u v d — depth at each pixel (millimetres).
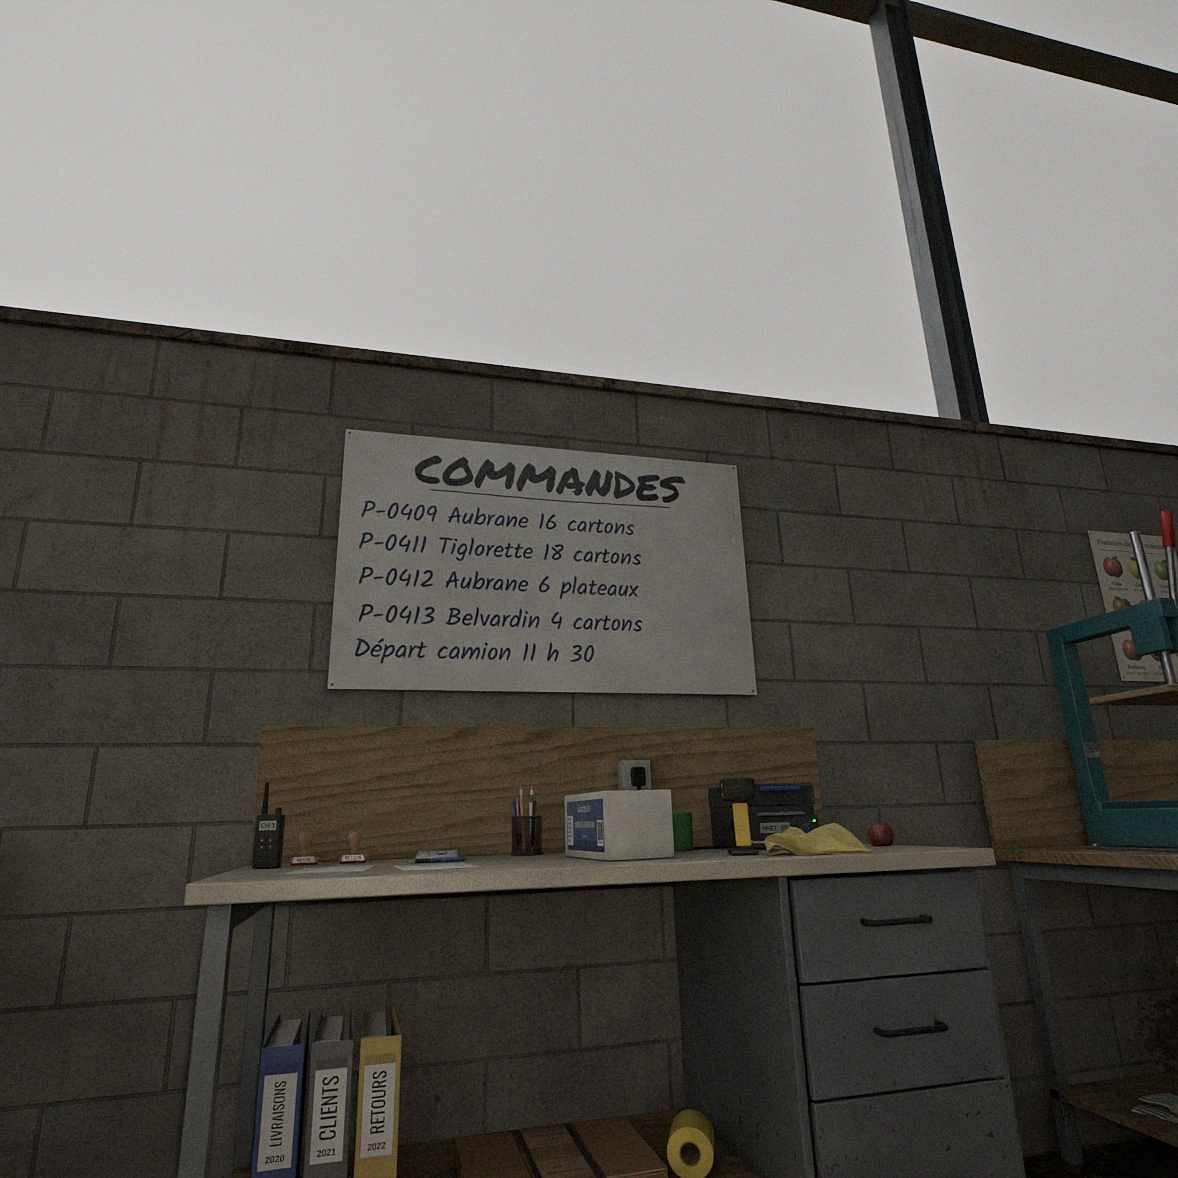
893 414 2936
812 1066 1469
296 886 1320
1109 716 2802
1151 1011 2504
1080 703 2601
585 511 2490
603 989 2107
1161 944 2585
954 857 1646
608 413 2637
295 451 2322
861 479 2828
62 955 1828
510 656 2291
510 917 2100
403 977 1994
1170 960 2576
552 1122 1985
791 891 1569
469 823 2065
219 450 2265
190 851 1955
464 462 2433
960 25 3994
